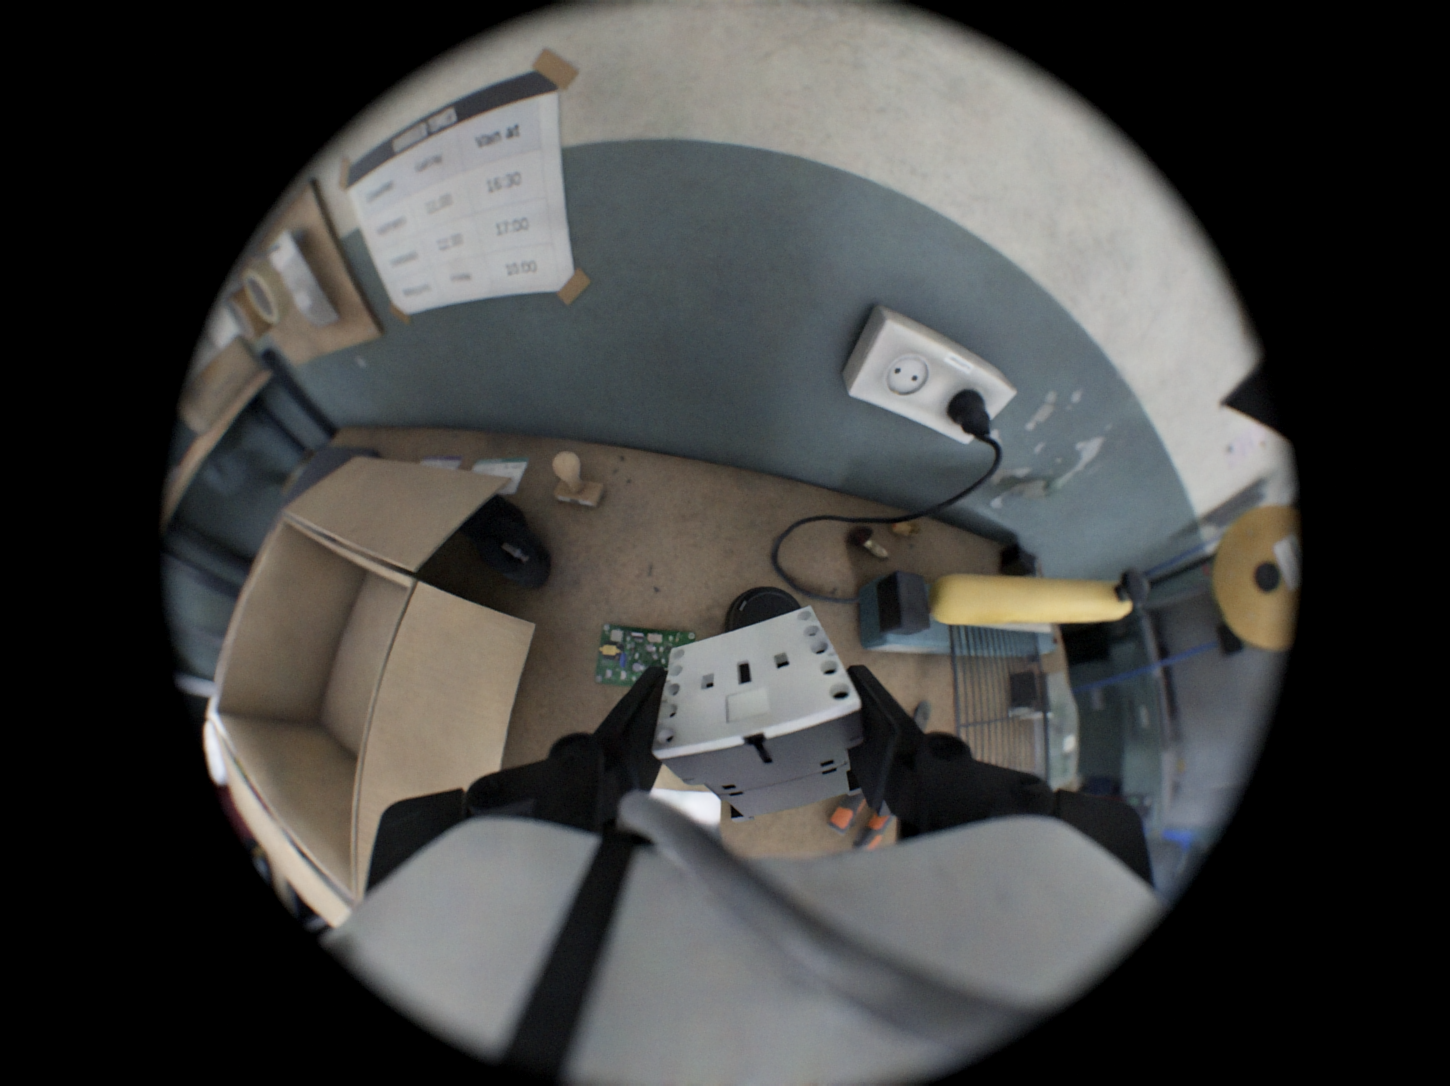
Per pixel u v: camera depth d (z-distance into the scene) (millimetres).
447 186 76
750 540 352
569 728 224
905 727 52
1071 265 84
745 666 87
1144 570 394
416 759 89
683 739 66
